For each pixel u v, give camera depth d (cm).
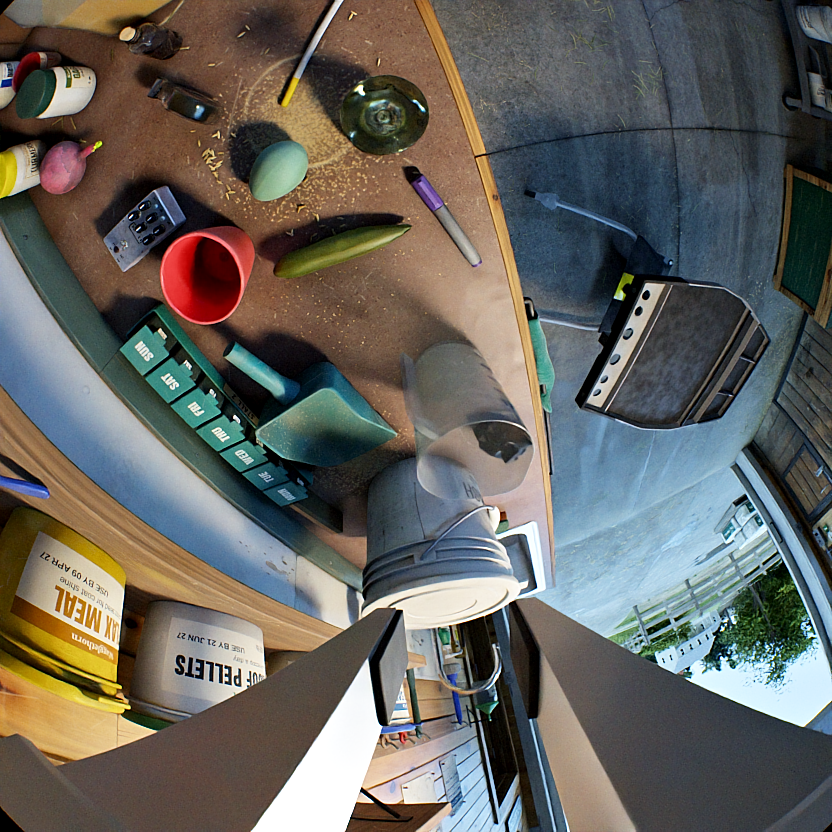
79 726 13.6
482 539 56.5
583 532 329.6
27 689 10.3
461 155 34.9
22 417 12.0
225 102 25.4
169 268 30.6
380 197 37.5
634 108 89.6
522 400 63.3
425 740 84.9
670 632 1410.1
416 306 48.3
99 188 26.5
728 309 75.5
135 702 16.9
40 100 9.5
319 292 44.6
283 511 75.3
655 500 318.7
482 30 70.9
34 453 12.5
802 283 121.4
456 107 30.7
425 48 25.2
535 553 113.5
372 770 56.7
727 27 45.9
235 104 25.9
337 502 76.4
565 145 102.9
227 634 27.0
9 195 16.1
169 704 18.1
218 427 49.8
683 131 93.6
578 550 363.9
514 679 246.2
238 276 40.0
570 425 210.2
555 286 145.5
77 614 13.7
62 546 15.3
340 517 78.0
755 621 1798.1
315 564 80.9
